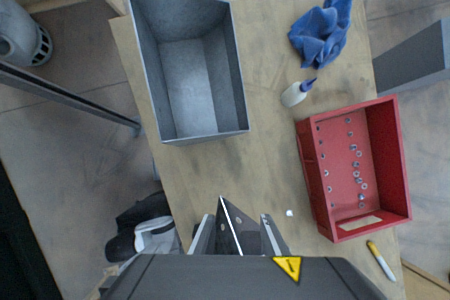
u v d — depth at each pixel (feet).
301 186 1.318
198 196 1.267
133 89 1.149
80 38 3.386
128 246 2.564
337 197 1.309
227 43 1.020
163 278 0.188
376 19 3.781
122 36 1.108
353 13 1.199
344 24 1.097
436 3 3.829
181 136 1.198
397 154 1.121
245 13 1.147
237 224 0.411
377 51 3.854
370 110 1.216
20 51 2.776
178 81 1.155
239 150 1.250
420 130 4.153
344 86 1.253
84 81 3.480
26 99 3.439
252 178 1.282
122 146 3.681
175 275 0.191
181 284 0.180
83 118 3.559
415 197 4.355
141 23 0.828
